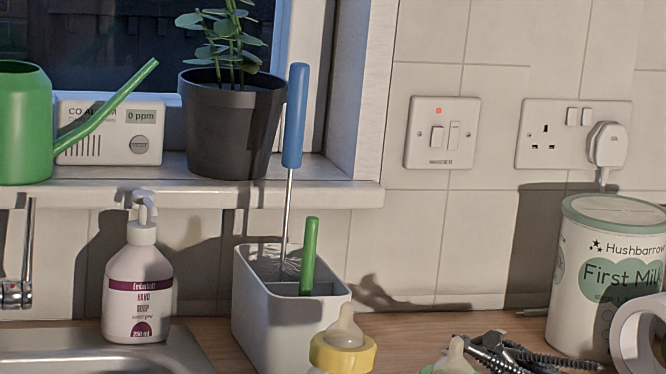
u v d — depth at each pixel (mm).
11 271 1626
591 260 1661
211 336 1656
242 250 1658
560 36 1748
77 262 1647
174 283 1689
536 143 1774
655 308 1589
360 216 1736
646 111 1813
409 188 1745
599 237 1652
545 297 1846
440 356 1665
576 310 1682
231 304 1718
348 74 1740
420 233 1767
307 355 1535
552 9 1735
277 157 1785
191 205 1635
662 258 1678
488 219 1789
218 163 1660
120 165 1683
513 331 1761
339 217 1728
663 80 1808
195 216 1674
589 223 1651
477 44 1719
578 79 1772
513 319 1801
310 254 1531
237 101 1627
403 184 1741
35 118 1569
